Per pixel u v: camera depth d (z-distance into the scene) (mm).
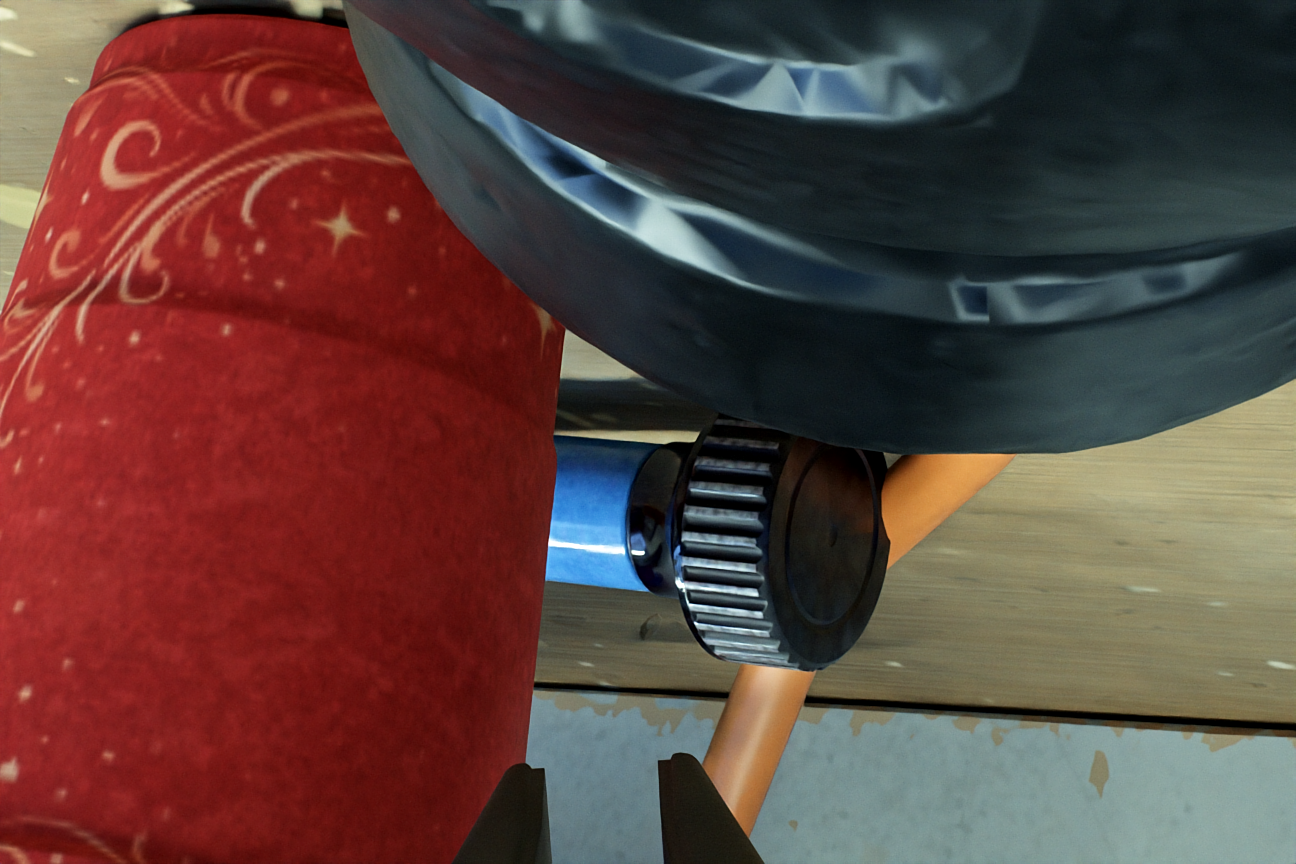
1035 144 136
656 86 140
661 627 536
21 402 327
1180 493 429
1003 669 523
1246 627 478
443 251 331
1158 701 524
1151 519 441
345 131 330
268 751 310
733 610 401
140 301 325
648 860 562
